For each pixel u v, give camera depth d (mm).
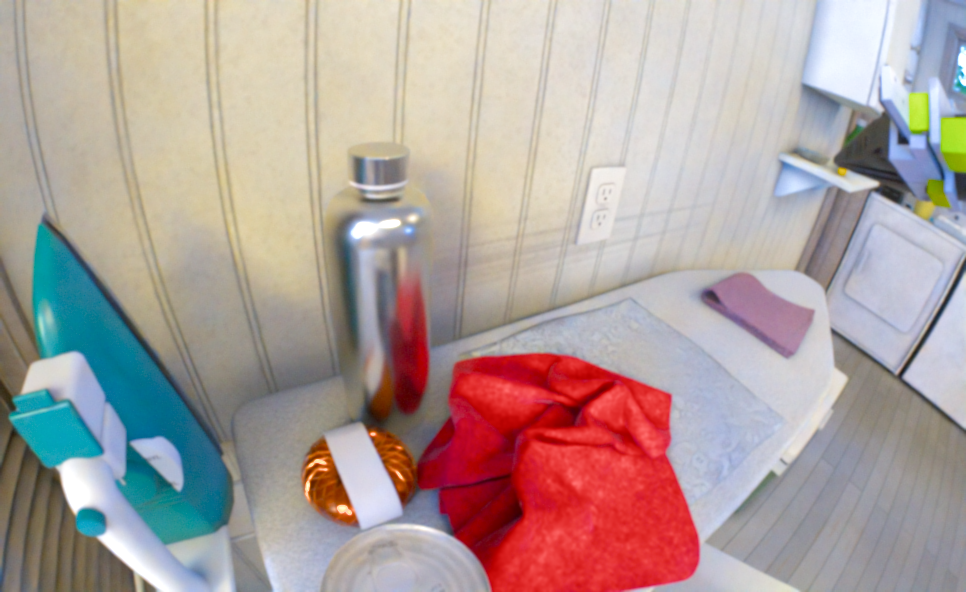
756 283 703
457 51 366
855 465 1312
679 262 809
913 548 917
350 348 338
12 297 226
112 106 230
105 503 151
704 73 564
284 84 303
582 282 658
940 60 1523
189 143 282
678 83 545
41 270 155
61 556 264
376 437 349
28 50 162
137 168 265
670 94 548
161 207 293
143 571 174
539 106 448
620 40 453
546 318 586
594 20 420
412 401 381
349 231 280
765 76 663
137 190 273
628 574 288
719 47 552
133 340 228
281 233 369
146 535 178
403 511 329
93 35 192
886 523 1045
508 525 312
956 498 1051
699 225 782
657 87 527
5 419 250
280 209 357
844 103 863
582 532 316
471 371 465
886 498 1144
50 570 230
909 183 193
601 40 440
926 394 1620
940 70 1545
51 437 135
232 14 249
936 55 1535
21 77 168
